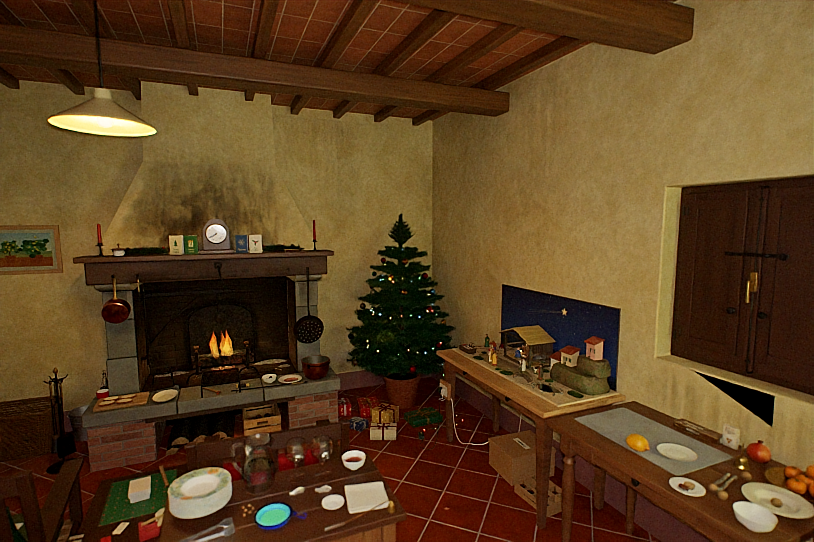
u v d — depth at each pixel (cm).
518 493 289.8
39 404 366.2
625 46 226.4
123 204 343.3
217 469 166.0
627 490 251.0
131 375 347.6
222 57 272.2
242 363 422.4
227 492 155.9
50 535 170.7
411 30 257.8
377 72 316.2
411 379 419.2
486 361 326.8
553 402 251.6
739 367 214.8
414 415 397.5
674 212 239.4
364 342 444.8
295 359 402.6
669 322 247.1
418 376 427.6
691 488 169.0
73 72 326.8
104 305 321.0
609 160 267.8
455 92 336.2
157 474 231.4
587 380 263.4
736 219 211.3
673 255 242.7
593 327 281.4
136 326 346.8
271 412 410.0
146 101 349.3
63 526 217.9
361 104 416.7
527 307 341.7
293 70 289.1
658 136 237.4
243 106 377.1
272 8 216.7
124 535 186.0
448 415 357.7
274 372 400.5
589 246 285.5
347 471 180.6
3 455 331.5
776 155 187.8
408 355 395.7
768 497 164.5
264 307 426.8
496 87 366.1
